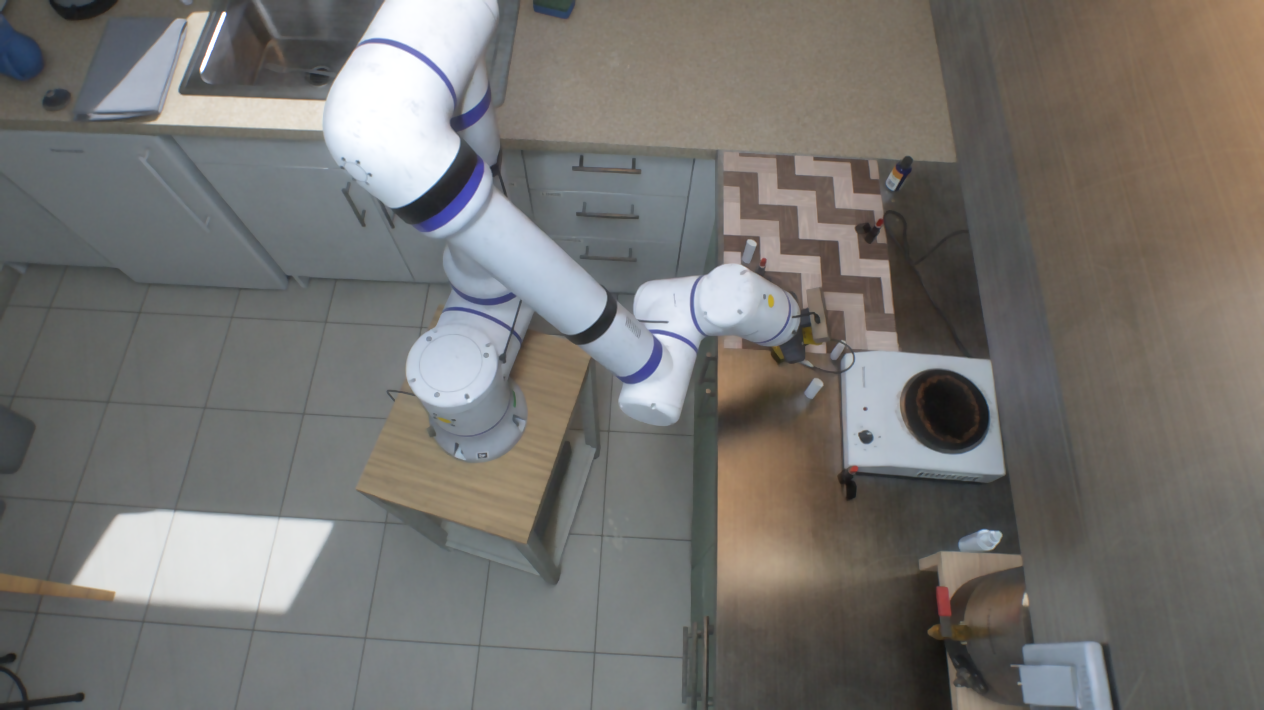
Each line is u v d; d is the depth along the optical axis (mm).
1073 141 565
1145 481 459
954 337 1467
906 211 1595
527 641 2062
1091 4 589
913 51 1791
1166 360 472
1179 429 454
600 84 1731
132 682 1999
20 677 1997
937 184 1626
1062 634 495
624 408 1125
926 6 1856
